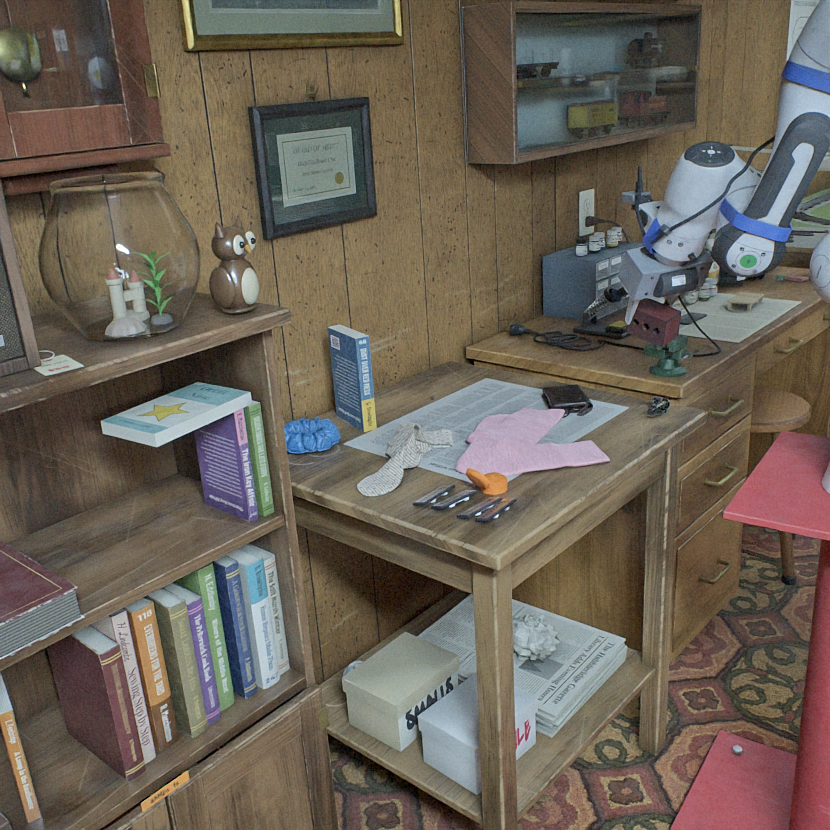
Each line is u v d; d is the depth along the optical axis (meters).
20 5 1.190
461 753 1.500
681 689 2.062
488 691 1.339
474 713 1.554
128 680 1.233
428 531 1.267
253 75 1.504
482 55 1.850
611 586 2.011
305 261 1.669
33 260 1.282
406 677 1.650
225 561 1.345
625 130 2.197
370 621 2.019
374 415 1.633
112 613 1.207
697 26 2.375
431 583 2.168
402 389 1.840
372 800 1.803
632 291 1.494
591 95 2.070
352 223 1.741
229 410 1.254
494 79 1.849
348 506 1.366
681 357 1.771
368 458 1.519
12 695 1.365
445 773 1.557
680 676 2.105
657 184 2.641
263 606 1.384
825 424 2.654
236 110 1.491
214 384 1.362
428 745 1.567
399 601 2.086
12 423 1.283
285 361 1.681
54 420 1.331
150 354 1.079
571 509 1.313
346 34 1.622
